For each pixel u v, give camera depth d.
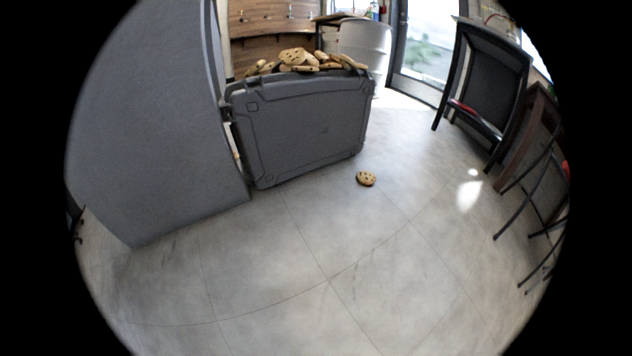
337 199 0.488
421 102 1.448
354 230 0.414
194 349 0.131
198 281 0.279
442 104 0.755
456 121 1.085
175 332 0.144
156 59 0.110
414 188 0.523
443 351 0.123
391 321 0.236
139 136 0.170
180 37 0.114
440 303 0.238
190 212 0.368
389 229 0.413
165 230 0.341
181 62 0.151
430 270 0.312
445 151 0.728
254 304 0.268
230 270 0.319
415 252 0.357
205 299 0.250
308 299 0.288
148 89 0.135
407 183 0.540
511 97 0.389
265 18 1.493
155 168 0.235
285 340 0.213
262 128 0.350
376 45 0.865
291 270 0.336
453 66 0.539
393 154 0.665
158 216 0.300
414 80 1.424
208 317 0.217
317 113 0.402
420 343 0.171
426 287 0.281
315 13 1.721
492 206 0.438
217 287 0.281
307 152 0.478
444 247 0.353
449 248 0.348
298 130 0.408
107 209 0.147
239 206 0.459
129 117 0.131
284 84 0.304
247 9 1.231
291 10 1.540
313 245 0.384
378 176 0.563
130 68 0.074
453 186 0.532
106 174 0.124
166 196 0.291
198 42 0.145
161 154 0.230
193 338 0.156
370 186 0.528
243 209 0.452
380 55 0.934
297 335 0.224
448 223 0.410
